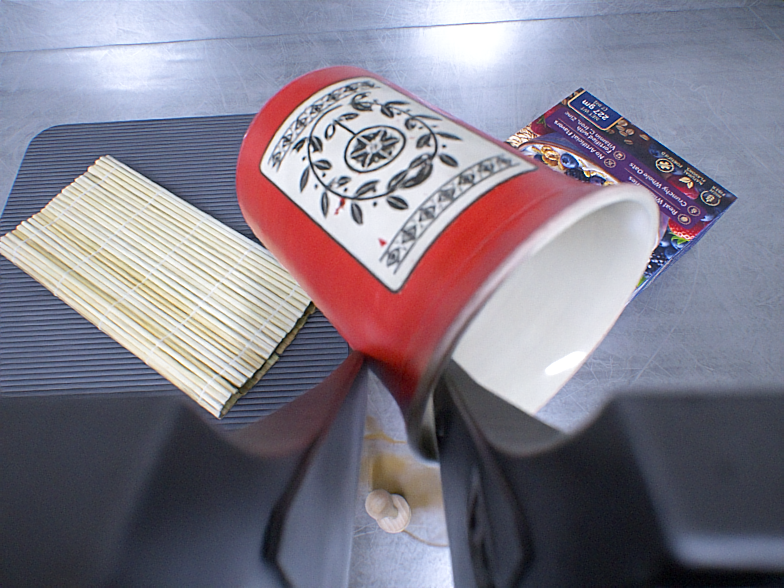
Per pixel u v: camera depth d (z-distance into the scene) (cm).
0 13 49.2
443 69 49.3
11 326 38.3
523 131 37.6
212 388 34.3
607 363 35.7
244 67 50.5
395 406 34.9
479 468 7.4
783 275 38.1
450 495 10.9
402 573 30.5
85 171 44.8
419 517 31.8
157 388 35.7
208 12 49.9
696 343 36.1
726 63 48.1
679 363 35.5
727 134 44.3
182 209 41.3
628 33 50.4
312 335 37.0
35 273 39.4
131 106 48.8
